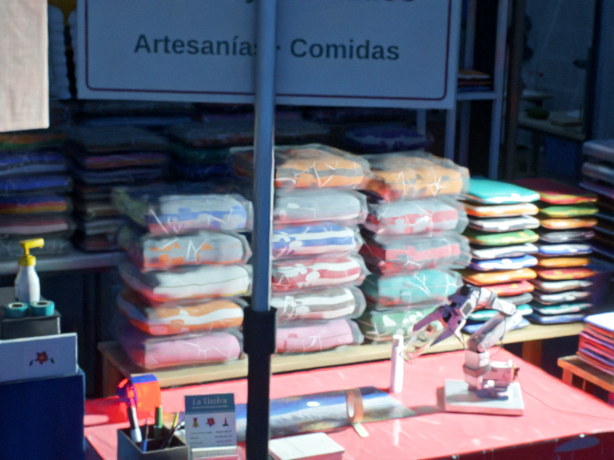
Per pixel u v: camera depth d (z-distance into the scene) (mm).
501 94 5083
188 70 1784
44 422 2627
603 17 6159
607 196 4027
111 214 4427
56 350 2614
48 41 4679
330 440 2889
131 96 1793
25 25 3033
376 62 1779
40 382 2606
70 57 4935
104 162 4364
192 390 3231
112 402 3135
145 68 1784
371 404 3164
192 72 1785
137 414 3065
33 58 3062
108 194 4404
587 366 3396
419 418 3090
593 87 6239
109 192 4402
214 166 4690
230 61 1781
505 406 3129
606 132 6365
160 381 3241
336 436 2968
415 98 1789
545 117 6961
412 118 5343
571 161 10016
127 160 4394
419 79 1783
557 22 11226
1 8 2985
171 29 1772
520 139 11270
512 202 3609
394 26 1768
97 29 1774
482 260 3636
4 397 2581
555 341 6124
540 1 11427
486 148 5213
